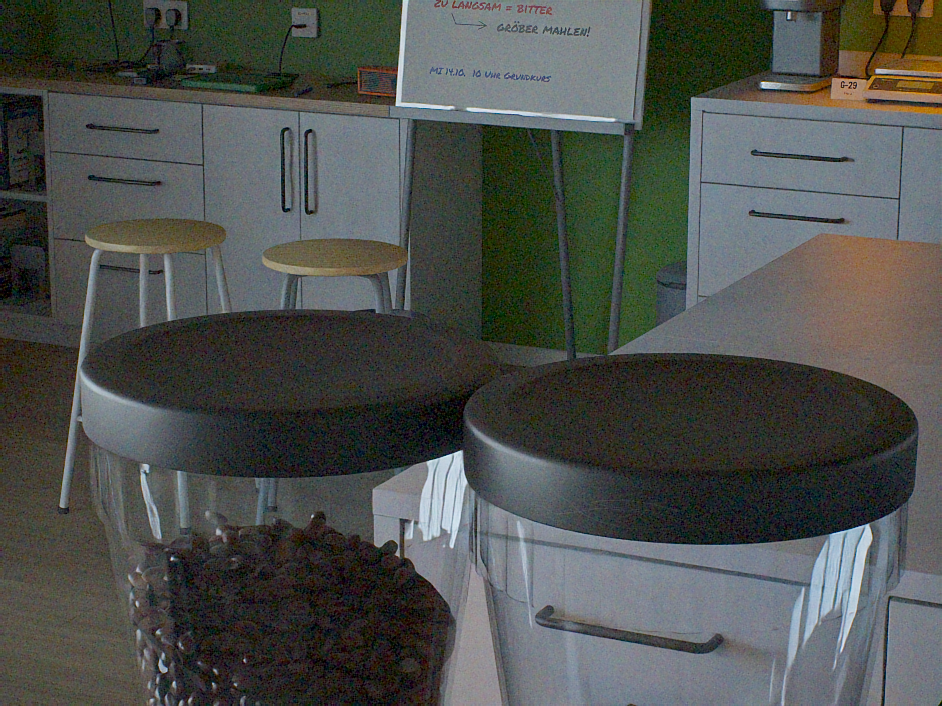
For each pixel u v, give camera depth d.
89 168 6.792
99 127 6.704
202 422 0.847
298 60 6.928
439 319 6.596
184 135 6.624
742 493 0.774
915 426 0.831
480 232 6.774
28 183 7.111
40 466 5.854
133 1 7.135
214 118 6.568
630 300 6.628
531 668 2.674
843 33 6.189
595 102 6.018
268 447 0.845
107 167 6.763
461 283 6.698
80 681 4.505
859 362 3.273
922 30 6.095
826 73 5.941
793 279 3.786
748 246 5.794
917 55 6.096
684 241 6.516
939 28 6.074
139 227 5.461
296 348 0.937
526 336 6.797
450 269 6.623
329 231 6.485
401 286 6.321
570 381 0.889
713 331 3.446
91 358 0.914
